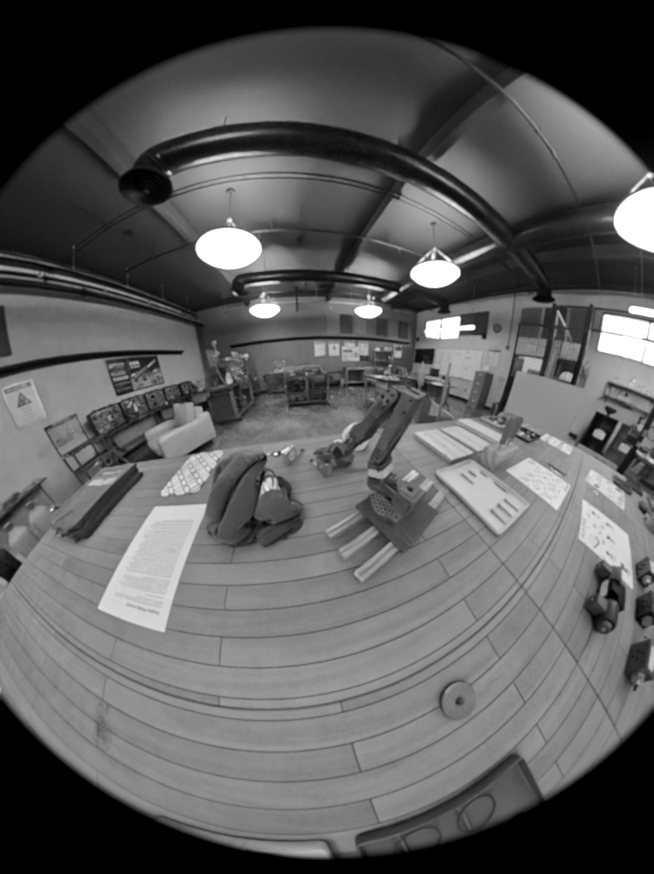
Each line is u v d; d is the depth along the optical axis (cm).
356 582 20.1
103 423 138.3
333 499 36.5
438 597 15.8
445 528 26.6
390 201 87.5
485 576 16.2
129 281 120.1
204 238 77.8
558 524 17.5
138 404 219.5
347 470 46.0
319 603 17.3
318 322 586.3
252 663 8.9
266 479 30.4
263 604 16.5
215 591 16.8
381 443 24.4
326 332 616.2
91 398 120.4
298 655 10.7
